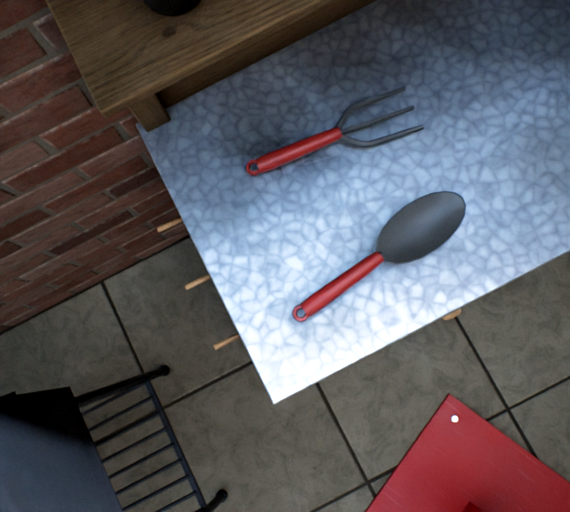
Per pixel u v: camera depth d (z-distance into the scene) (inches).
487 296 65.91
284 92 35.65
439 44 35.42
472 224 33.48
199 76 34.47
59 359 68.36
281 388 32.76
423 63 35.30
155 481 65.27
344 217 34.10
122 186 47.14
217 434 65.61
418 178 34.15
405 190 34.09
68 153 38.21
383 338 32.80
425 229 33.48
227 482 64.66
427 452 63.14
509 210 33.45
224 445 65.35
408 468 63.02
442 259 33.28
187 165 35.34
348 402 65.14
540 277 65.82
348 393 65.30
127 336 68.27
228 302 33.78
